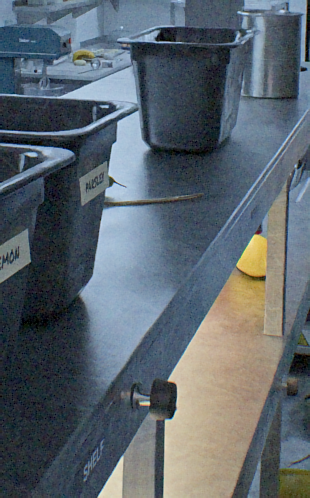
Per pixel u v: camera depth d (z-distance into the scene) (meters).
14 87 7.973
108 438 0.719
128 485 0.919
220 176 1.353
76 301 0.887
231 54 1.469
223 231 1.112
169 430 1.412
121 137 1.599
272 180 1.465
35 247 0.809
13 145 0.734
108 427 0.718
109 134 0.880
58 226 0.812
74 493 0.653
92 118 0.931
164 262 0.996
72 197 0.818
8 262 0.655
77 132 0.786
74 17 9.948
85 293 0.907
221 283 1.116
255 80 2.000
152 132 1.484
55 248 0.815
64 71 8.497
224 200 1.231
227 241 1.139
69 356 0.772
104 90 2.070
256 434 1.423
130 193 1.257
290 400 2.558
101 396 0.707
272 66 1.989
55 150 0.720
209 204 1.212
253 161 1.445
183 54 1.448
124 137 1.599
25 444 0.638
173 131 1.476
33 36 7.812
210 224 1.128
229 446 1.371
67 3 8.965
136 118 1.764
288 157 1.630
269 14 2.091
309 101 1.975
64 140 0.770
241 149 1.524
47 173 0.664
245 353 1.676
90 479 0.685
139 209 1.185
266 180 1.408
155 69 1.463
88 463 0.677
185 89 1.459
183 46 1.434
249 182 1.322
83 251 0.866
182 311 0.934
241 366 1.625
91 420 0.679
